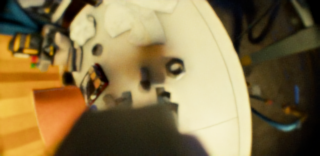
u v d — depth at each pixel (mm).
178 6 150
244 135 125
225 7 811
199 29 143
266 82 723
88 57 231
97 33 217
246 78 824
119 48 194
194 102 154
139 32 170
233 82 132
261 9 604
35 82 235
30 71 223
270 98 703
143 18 146
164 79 168
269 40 647
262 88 749
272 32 603
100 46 202
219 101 141
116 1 157
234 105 133
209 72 144
